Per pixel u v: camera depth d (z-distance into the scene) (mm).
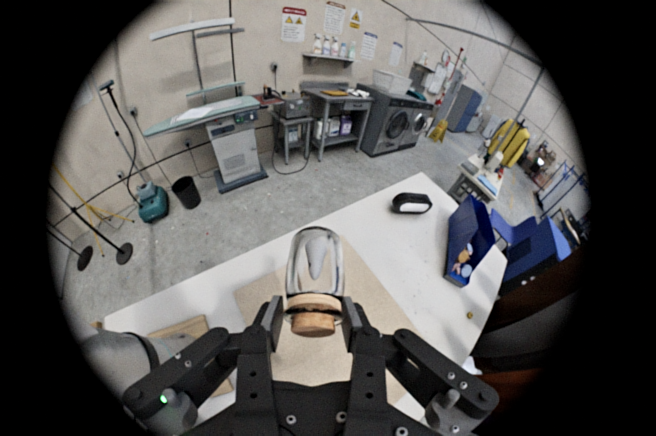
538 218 2567
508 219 2215
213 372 57
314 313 93
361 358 53
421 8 1319
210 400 231
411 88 2370
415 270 509
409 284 478
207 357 51
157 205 1349
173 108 1220
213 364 62
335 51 1551
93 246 1080
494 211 1529
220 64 1185
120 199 1364
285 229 1616
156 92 987
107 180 1112
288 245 525
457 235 535
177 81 1053
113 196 1269
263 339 68
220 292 409
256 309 395
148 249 1263
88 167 848
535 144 4261
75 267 838
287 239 537
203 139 1692
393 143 2570
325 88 1971
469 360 913
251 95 1511
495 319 412
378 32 1590
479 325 385
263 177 1821
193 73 1095
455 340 363
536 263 902
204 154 1835
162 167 1564
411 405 256
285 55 1452
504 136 1345
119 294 918
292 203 1822
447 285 480
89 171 878
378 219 626
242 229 1562
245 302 401
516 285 1081
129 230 1334
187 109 1327
